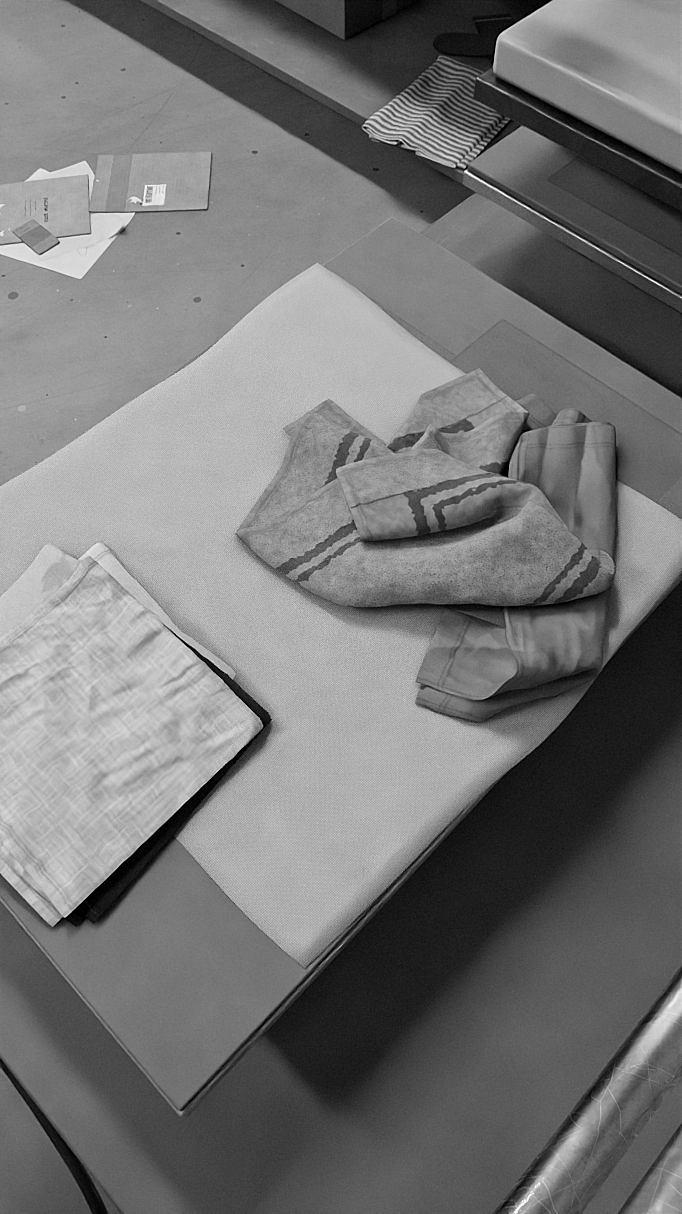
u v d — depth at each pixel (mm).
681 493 656
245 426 688
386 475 626
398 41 2109
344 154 2189
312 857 533
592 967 589
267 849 535
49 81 2350
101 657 577
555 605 605
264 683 586
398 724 572
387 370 714
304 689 584
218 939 511
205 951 508
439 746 565
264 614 611
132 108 2288
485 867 621
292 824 542
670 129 680
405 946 597
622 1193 528
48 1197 1017
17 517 650
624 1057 466
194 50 2411
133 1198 529
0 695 565
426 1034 571
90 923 516
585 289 888
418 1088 557
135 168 2166
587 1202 436
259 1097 555
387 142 1926
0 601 608
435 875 619
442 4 2185
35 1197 1017
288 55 2084
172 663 572
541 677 555
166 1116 550
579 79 707
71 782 538
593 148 729
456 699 572
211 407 698
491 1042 569
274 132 2233
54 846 521
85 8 2520
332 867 530
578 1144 443
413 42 2106
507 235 927
